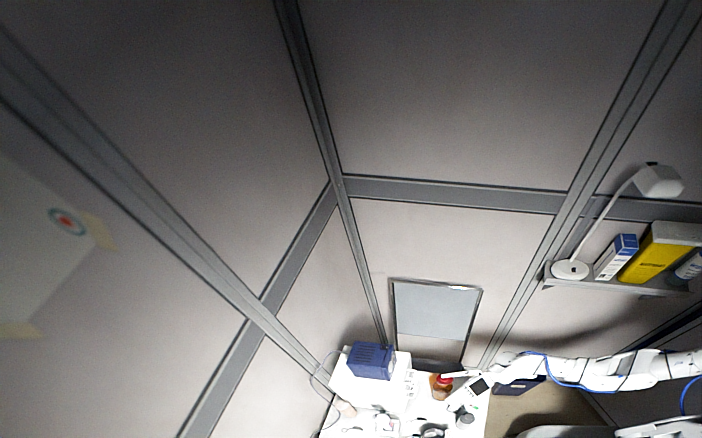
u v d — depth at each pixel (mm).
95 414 293
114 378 303
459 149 551
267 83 406
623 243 647
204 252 366
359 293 951
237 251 422
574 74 432
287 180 491
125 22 248
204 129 335
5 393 230
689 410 1077
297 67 449
